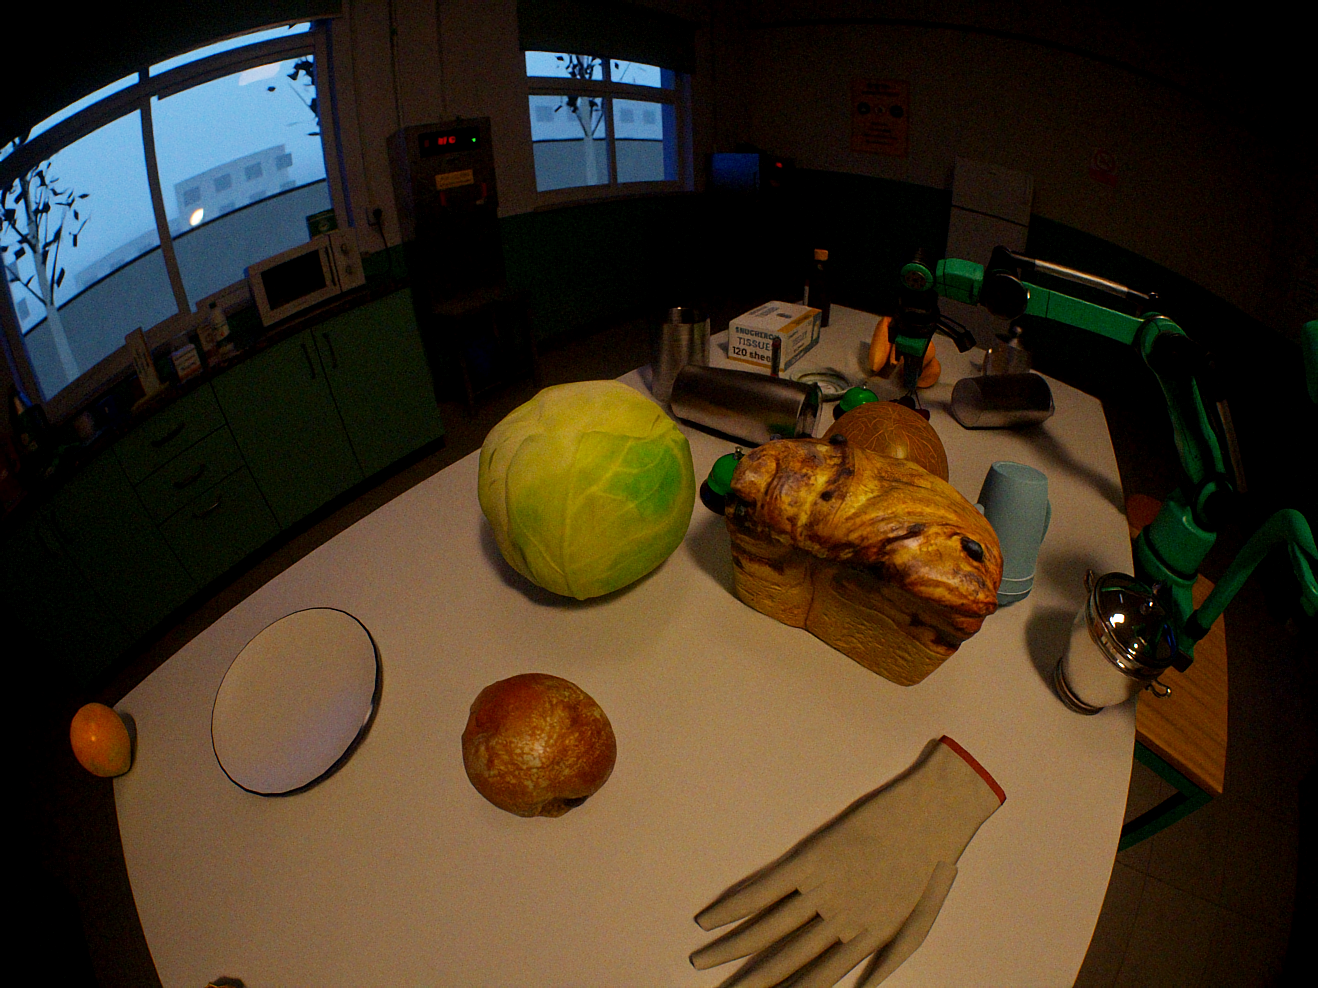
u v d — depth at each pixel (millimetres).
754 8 2446
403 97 1450
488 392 2534
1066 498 489
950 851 210
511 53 1666
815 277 884
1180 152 1099
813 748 297
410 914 205
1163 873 491
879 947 178
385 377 1669
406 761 291
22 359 597
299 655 351
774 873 219
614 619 393
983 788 236
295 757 276
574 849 250
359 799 263
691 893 227
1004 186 1966
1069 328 2535
